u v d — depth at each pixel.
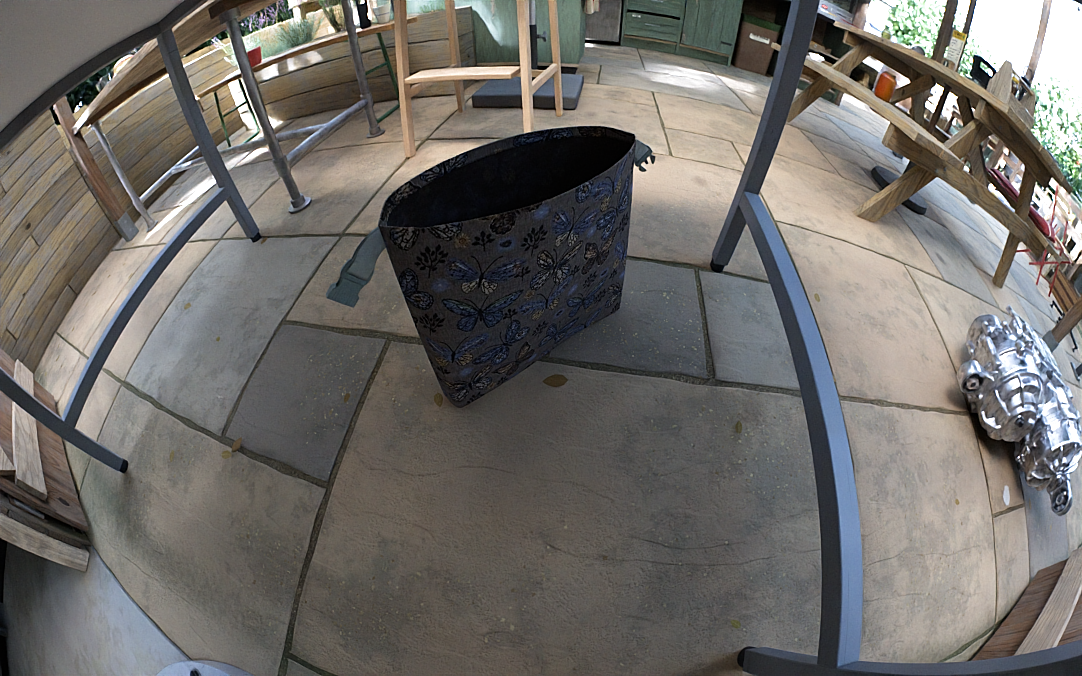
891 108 0.690
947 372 0.596
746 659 0.323
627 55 2.265
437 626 0.391
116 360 0.631
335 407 0.579
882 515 0.432
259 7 0.705
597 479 0.515
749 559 0.430
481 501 0.497
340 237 0.865
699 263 0.782
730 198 0.961
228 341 0.665
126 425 0.519
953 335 0.670
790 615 0.369
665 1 2.075
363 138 1.264
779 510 0.468
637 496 0.498
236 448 0.517
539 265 0.411
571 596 0.419
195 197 1.185
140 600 0.301
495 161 0.424
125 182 0.840
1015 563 0.245
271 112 1.594
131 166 1.038
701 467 0.519
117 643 0.212
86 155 0.608
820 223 0.927
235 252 0.865
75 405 0.324
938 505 0.414
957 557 0.335
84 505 0.369
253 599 0.374
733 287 0.740
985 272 0.923
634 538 0.463
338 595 0.403
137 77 0.547
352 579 0.420
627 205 0.489
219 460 0.505
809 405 0.362
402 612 0.399
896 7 6.309
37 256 0.532
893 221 1.015
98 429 0.497
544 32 1.216
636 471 0.520
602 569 0.439
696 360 0.632
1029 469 0.303
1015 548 0.269
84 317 0.764
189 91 0.465
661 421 0.566
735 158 1.144
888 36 0.880
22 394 0.178
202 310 0.728
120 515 0.391
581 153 0.471
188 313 0.725
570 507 0.492
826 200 1.026
